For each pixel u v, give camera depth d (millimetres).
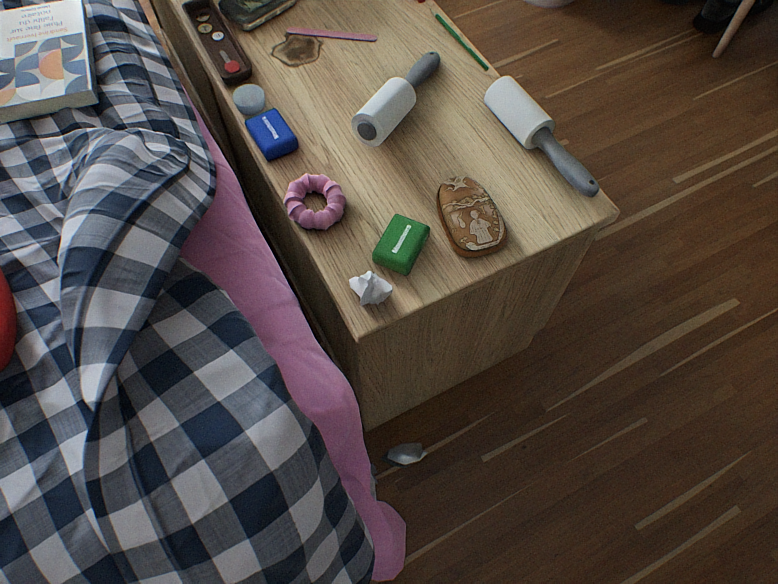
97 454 435
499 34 1627
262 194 1031
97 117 700
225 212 673
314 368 593
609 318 1208
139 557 442
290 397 498
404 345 814
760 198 1358
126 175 533
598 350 1174
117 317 458
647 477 1055
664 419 1107
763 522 1020
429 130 851
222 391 476
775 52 1596
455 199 763
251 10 945
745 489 1046
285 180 806
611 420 1106
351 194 795
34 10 739
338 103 876
